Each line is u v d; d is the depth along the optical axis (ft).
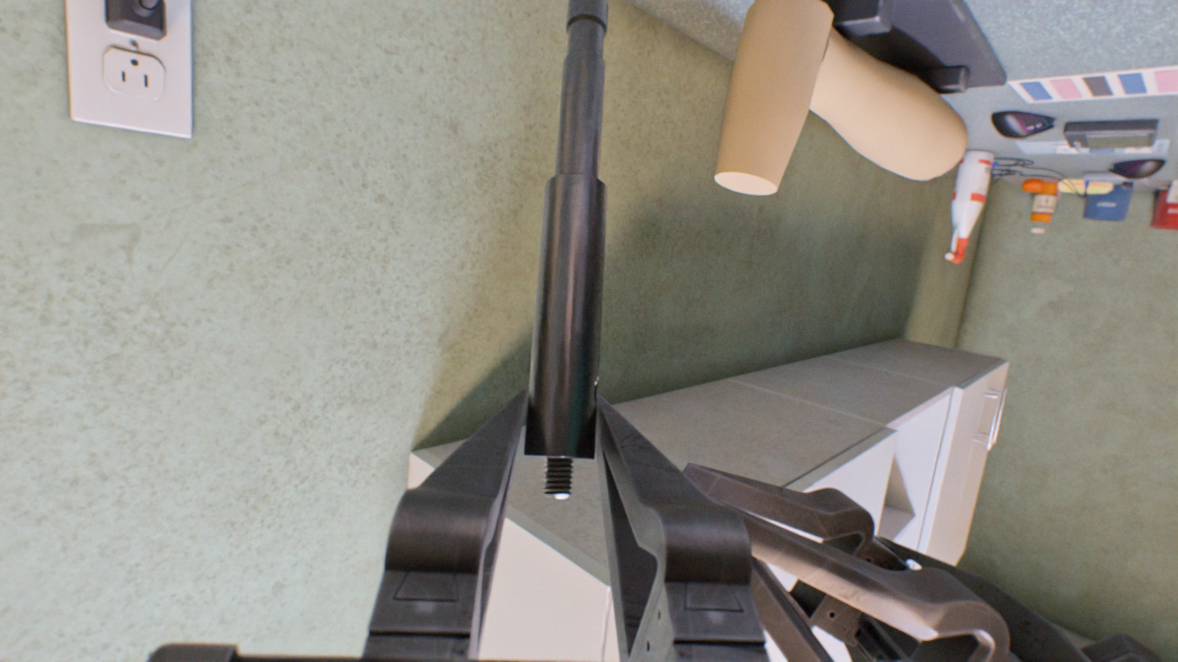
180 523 1.605
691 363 3.409
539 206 2.323
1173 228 7.111
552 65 2.231
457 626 0.351
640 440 0.542
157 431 1.522
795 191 3.956
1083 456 8.013
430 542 0.377
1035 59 2.590
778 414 3.078
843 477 2.492
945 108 2.580
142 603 1.576
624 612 0.489
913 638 0.701
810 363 4.551
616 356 2.877
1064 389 8.119
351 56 1.690
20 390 1.313
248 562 1.761
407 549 0.375
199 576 1.668
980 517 8.894
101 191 1.347
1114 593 7.860
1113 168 4.619
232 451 1.666
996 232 8.573
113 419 1.449
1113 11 2.051
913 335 7.037
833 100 2.005
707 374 3.572
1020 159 4.877
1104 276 7.770
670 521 0.406
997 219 8.557
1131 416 7.654
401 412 2.047
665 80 2.735
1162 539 7.508
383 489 2.056
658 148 2.796
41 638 1.430
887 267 5.766
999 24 2.263
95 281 1.371
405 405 2.053
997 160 5.074
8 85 1.208
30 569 1.389
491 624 1.801
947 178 6.752
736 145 1.720
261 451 1.725
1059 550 8.247
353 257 1.812
